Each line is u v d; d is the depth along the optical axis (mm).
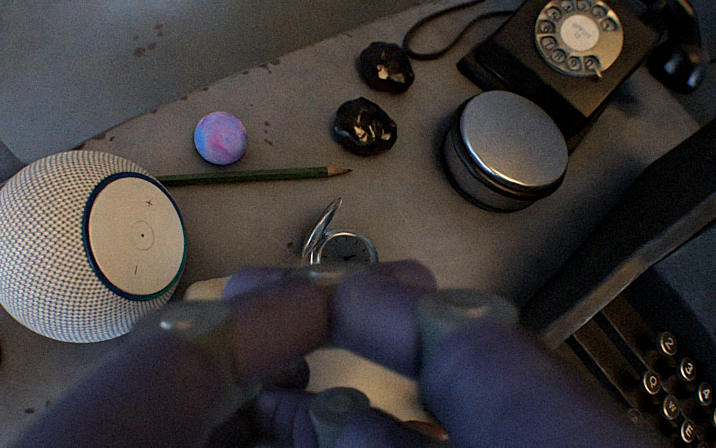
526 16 325
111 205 163
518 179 263
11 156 980
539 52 322
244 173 264
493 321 71
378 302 89
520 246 292
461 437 56
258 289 94
